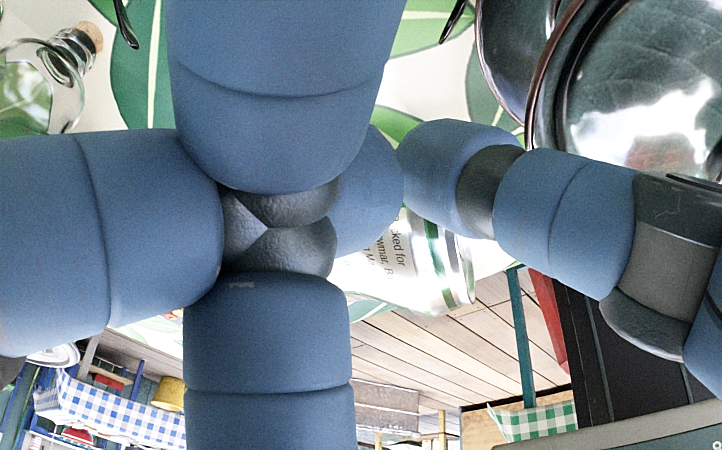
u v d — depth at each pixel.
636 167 0.083
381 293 0.168
